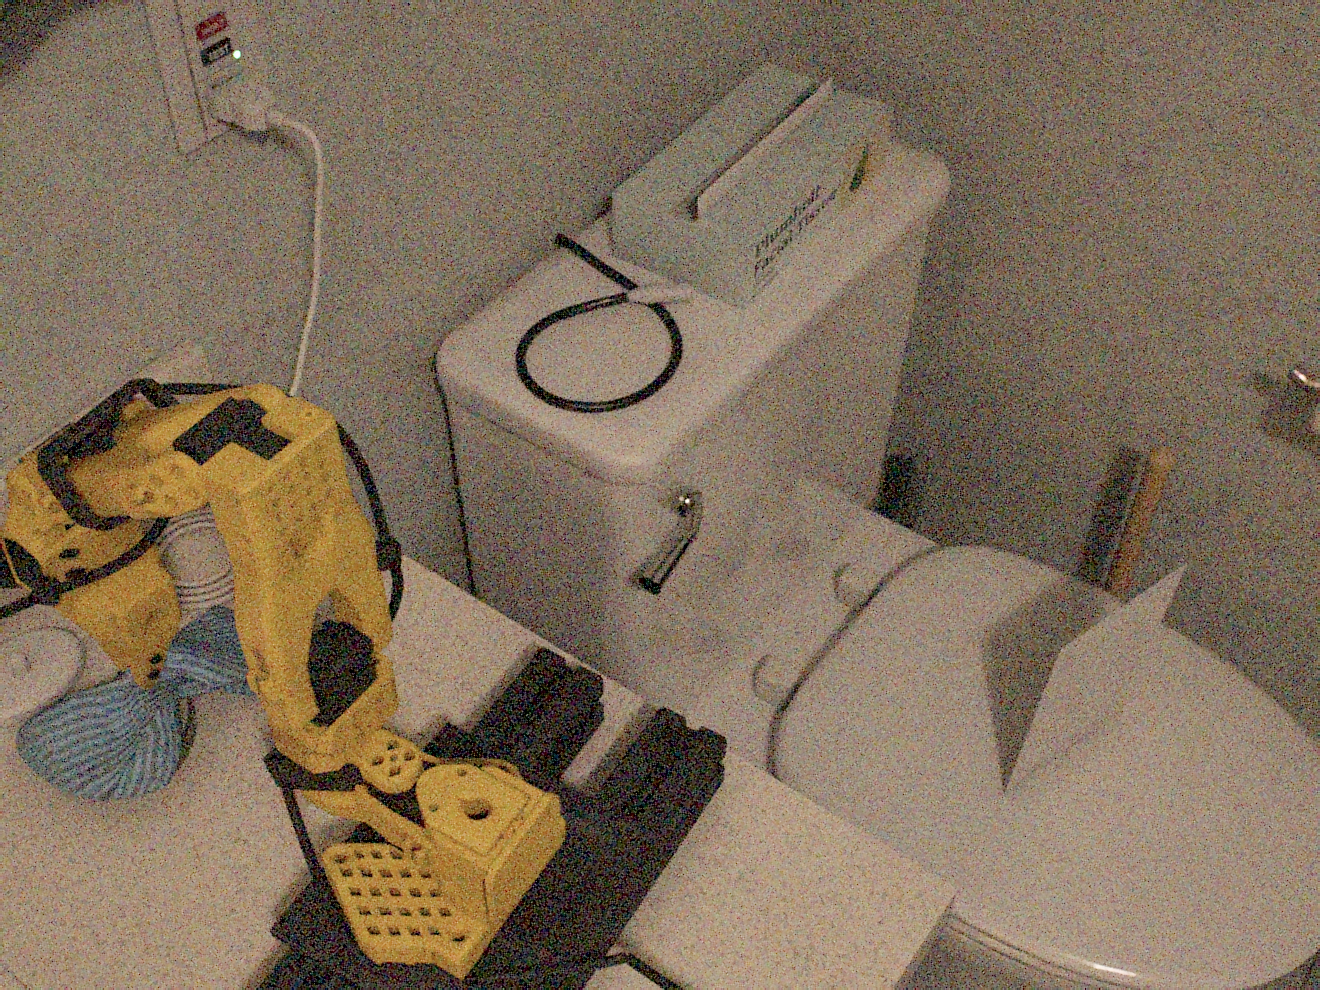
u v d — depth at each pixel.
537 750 0.772
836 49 1.477
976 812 1.236
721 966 0.735
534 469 1.105
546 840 0.677
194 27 0.813
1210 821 1.233
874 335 1.313
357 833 0.730
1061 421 1.609
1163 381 1.501
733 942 0.744
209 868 0.768
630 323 1.121
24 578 0.697
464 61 1.022
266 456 0.561
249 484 0.543
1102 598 1.401
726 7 1.272
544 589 1.203
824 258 1.180
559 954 0.688
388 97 0.975
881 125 1.219
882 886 0.766
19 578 0.701
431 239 1.078
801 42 1.410
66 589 0.672
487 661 0.862
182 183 0.864
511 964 0.684
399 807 0.671
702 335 1.113
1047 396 1.601
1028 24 1.361
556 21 1.086
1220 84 1.287
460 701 0.842
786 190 1.140
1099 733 1.291
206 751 0.817
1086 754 1.276
